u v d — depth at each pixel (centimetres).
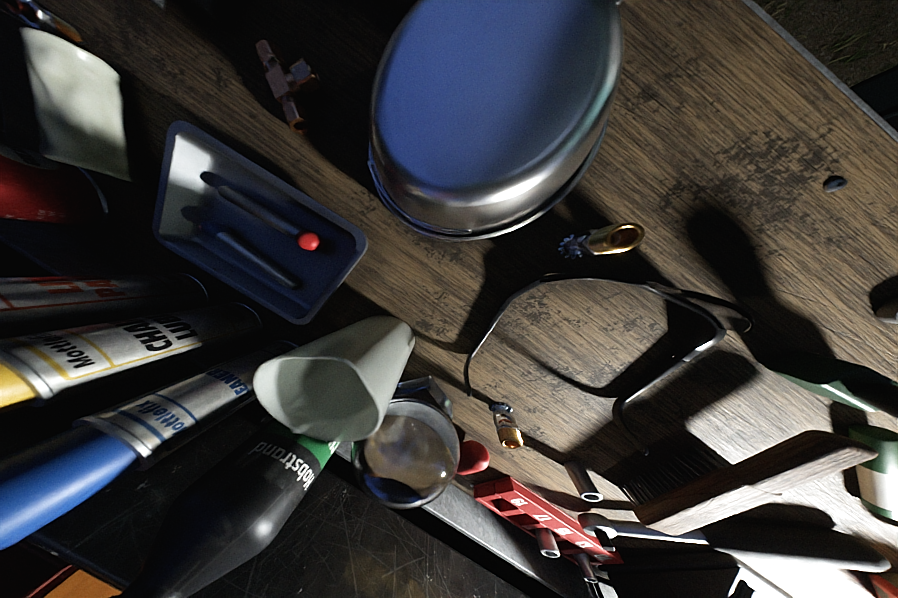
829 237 13.1
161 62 17.3
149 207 23.3
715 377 17.8
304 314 22.5
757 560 24.9
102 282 19.0
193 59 16.7
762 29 10.7
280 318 25.8
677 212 14.2
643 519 21.4
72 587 13.2
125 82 18.5
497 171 9.9
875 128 11.2
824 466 15.0
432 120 9.7
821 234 13.2
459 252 18.2
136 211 24.0
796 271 14.1
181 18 15.8
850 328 14.7
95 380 14.6
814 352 15.7
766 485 16.5
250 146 18.4
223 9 14.5
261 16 14.8
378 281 21.0
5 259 42.8
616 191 14.4
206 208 21.4
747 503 17.5
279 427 18.2
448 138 9.8
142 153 20.9
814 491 20.0
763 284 14.7
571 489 26.8
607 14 7.5
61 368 13.1
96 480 11.7
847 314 14.4
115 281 19.8
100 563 13.1
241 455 15.5
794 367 15.3
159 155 20.6
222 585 14.9
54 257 24.7
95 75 16.6
